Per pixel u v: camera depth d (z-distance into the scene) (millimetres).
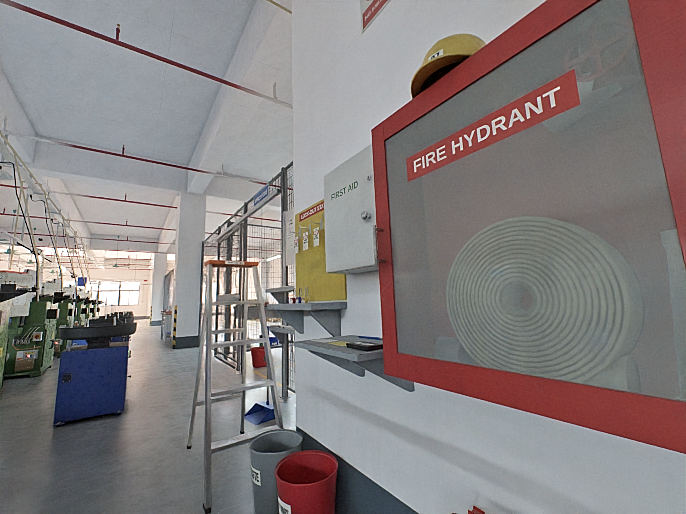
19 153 5624
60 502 1568
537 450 745
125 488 1670
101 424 2597
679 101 422
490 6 921
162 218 12297
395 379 1028
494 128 647
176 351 6569
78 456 2049
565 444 698
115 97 5117
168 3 3554
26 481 1770
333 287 1523
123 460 1976
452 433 939
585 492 663
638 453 599
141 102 5264
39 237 13336
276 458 1407
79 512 1486
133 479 1754
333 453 1455
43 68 4451
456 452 924
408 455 1076
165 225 12625
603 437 644
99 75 4621
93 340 2922
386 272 890
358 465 1298
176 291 7124
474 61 692
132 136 6305
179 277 7203
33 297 4898
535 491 743
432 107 785
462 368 670
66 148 6358
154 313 15350
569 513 684
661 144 434
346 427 1384
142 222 12786
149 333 11123
